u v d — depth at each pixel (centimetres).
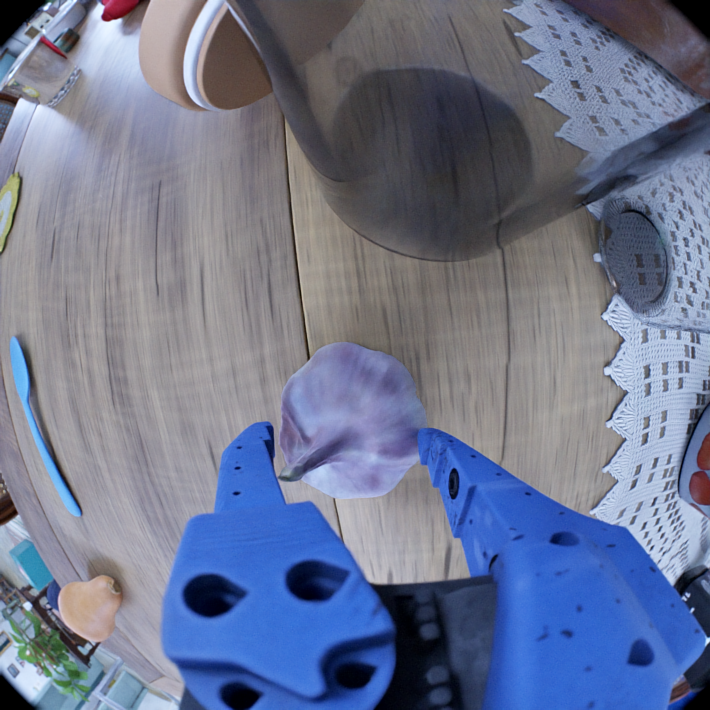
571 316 12.7
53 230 13.3
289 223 12.9
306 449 9.5
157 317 13.7
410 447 10.0
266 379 13.8
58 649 77.3
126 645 20.1
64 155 12.5
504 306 12.8
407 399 10.4
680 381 12.6
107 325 13.9
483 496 5.9
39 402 15.2
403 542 14.6
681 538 13.9
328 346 11.3
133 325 13.8
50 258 13.6
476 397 13.4
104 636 13.4
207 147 12.4
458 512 6.7
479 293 12.8
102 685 68.6
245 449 7.4
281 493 5.8
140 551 16.1
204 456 14.5
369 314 13.2
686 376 12.3
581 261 12.3
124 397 14.4
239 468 6.6
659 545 14.0
